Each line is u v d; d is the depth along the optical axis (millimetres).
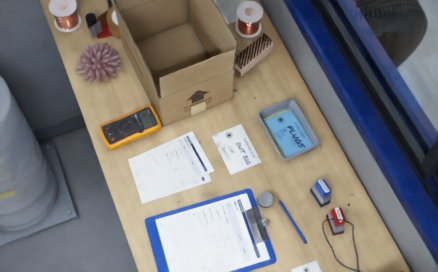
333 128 2001
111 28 2131
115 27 2119
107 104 2046
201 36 2112
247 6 2126
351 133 1881
